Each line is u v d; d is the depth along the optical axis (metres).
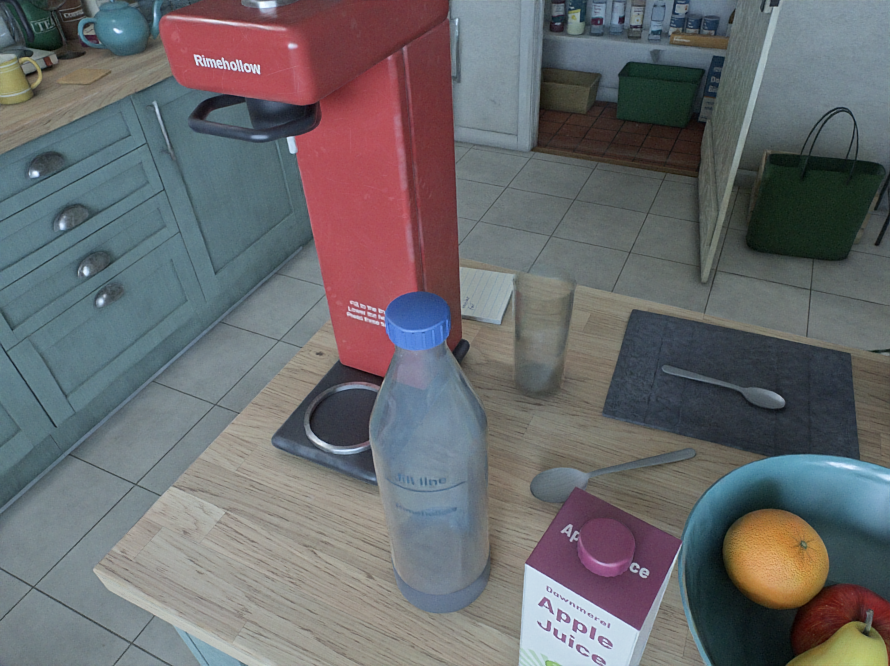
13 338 1.579
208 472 0.676
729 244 2.578
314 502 0.642
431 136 0.572
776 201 2.376
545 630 0.412
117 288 1.799
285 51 0.388
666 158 3.174
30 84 1.566
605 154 3.234
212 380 2.097
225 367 2.142
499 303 0.862
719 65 3.289
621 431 0.696
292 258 2.626
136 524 0.631
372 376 0.742
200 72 0.427
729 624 0.514
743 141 2.015
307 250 2.667
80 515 1.720
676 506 0.622
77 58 1.789
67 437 1.869
